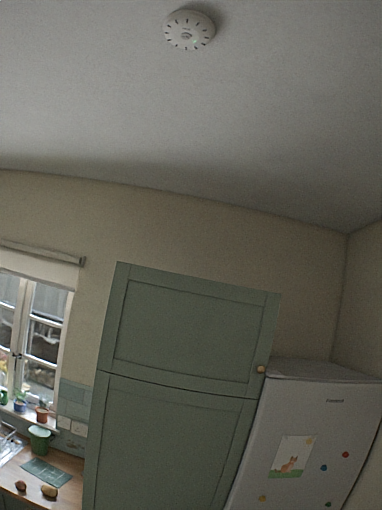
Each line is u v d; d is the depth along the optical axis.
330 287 1.675
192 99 0.842
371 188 1.084
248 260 1.683
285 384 0.943
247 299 1.033
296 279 1.675
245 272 1.673
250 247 1.694
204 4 0.459
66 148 1.333
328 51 0.504
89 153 1.365
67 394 1.529
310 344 1.621
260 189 1.426
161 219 1.702
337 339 1.591
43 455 1.321
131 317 1.020
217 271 1.669
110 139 1.195
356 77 0.550
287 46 0.534
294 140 0.937
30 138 1.246
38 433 1.337
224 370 1.002
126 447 0.943
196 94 0.813
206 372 0.999
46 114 1.016
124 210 1.704
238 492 0.868
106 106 0.942
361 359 1.276
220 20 0.502
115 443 0.944
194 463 0.940
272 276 1.674
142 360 0.999
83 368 1.562
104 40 0.605
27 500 0.853
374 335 1.222
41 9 0.460
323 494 0.862
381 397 0.936
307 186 1.259
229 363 1.006
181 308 1.030
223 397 0.979
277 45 0.541
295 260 1.692
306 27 0.455
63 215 1.690
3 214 1.680
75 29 0.555
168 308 1.029
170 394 0.976
